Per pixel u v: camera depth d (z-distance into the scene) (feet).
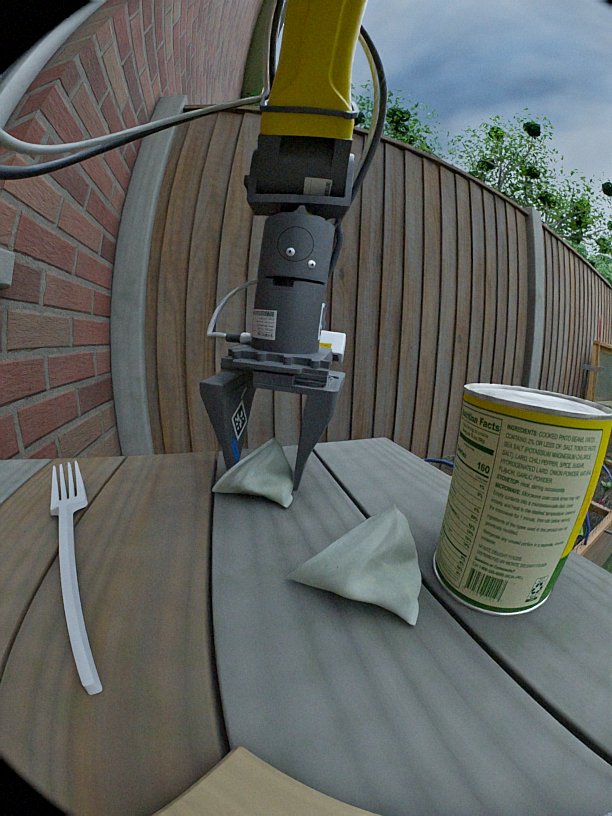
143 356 2.146
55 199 0.700
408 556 0.417
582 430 0.265
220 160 1.926
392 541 0.389
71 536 0.371
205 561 0.450
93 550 0.386
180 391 2.408
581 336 5.047
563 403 0.388
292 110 0.365
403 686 0.247
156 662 0.227
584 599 0.330
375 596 0.355
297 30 0.189
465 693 0.225
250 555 0.484
